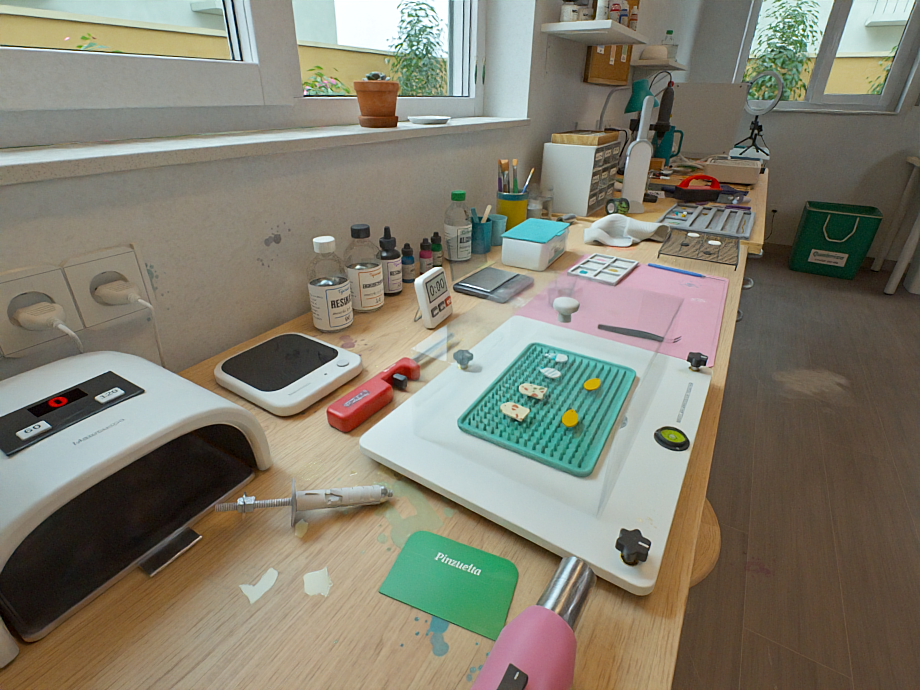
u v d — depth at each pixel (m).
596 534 0.345
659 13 2.265
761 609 1.082
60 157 0.449
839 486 1.430
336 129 0.820
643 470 0.404
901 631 1.038
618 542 0.318
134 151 0.498
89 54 0.545
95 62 0.551
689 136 2.871
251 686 0.274
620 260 0.976
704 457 0.454
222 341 0.656
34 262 0.454
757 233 1.210
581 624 0.309
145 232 0.534
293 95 0.812
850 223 2.950
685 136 2.882
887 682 0.946
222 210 0.608
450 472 0.400
